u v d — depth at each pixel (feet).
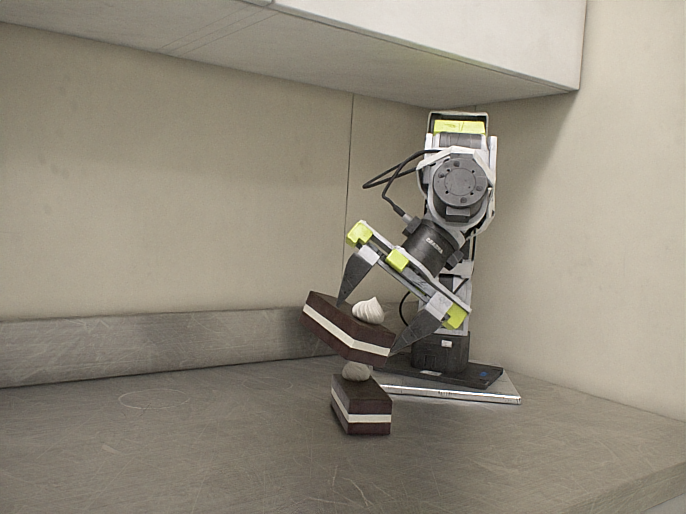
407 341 2.304
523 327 3.571
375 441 2.360
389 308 3.969
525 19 2.987
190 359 3.210
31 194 2.761
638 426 2.737
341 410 2.552
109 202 2.959
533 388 3.266
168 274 3.159
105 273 2.977
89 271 2.934
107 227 2.964
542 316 3.470
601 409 2.961
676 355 2.889
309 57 2.918
